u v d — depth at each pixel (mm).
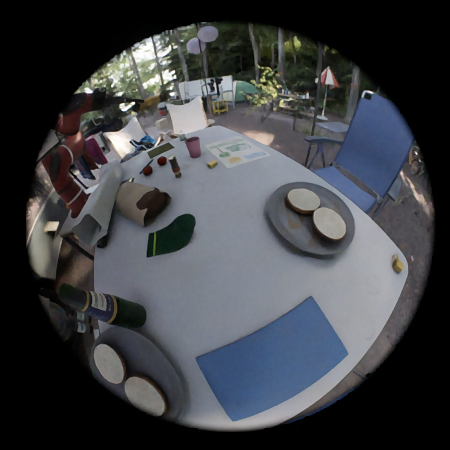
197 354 204
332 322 209
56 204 949
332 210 333
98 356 154
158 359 190
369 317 190
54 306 544
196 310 257
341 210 357
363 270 256
